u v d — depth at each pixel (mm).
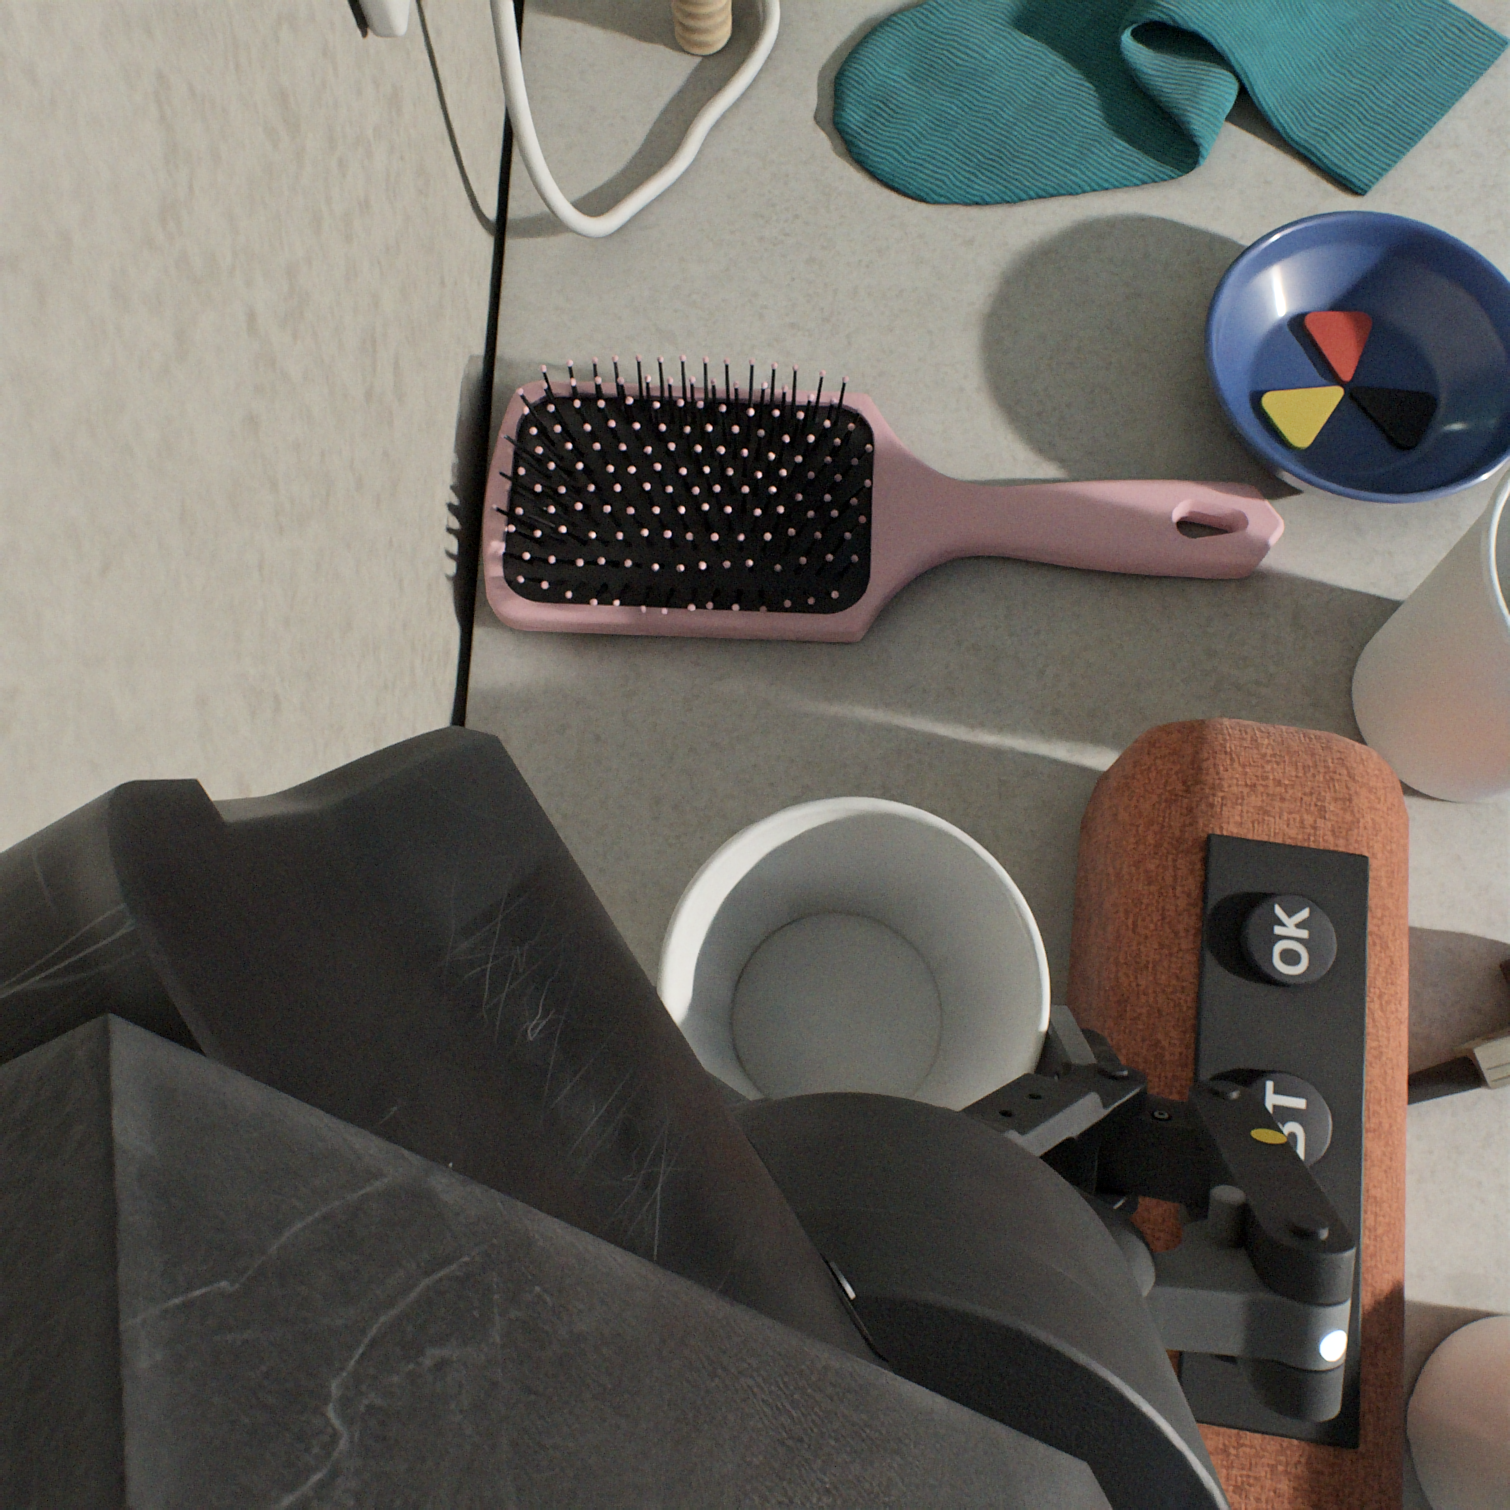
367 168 290
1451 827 351
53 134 167
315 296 259
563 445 373
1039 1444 65
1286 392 383
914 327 399
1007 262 406
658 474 351
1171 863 277
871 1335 106
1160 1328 168
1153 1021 269
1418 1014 337
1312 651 367
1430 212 408
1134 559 363
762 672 367
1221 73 410
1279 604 371
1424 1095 323
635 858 352
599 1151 53
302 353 252
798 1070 327
